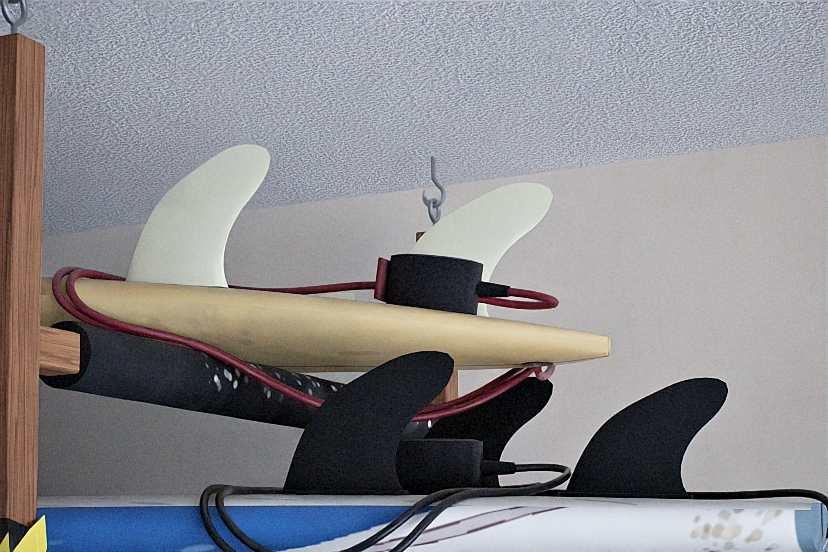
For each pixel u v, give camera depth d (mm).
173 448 2438
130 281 1594
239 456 2391
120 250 2533
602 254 2215
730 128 2072
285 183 2297
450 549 1375
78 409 2517
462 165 2222
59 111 1935
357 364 1675
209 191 1594
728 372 2119
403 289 1586
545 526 1357
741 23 1686
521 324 1565
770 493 1506
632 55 1779
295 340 1575
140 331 1556
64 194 2330
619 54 1775
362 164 2205
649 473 1497
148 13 1618
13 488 1296
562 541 1362
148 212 2450
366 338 1560
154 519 1397
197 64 1776
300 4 1603
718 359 2127
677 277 2167
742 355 2116
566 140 2110
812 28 1706
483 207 1670
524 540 1362
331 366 1704
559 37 1716
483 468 1533
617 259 2205
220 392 1581
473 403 1665
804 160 2124
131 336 1471
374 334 1553
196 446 2422
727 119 2032
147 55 1743
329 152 2141
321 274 2384
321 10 1621
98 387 1423
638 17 1661
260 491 1506
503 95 1912
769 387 2095
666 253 2178
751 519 1363
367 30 1681
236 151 1587
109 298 1561
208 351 1573
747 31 1711
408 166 2220
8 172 1340
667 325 2162
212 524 1376
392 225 2350
